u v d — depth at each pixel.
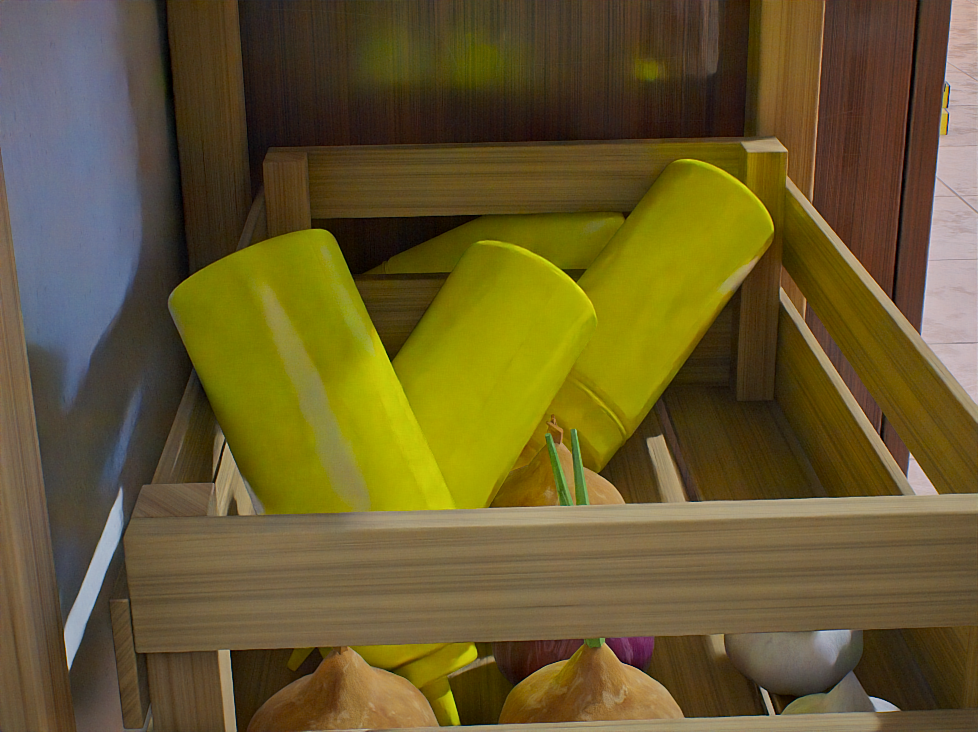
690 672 0.632
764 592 0.454
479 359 0.657
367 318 0.591
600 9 0.912
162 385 0.829
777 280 0.862
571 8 0.911
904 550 0.451
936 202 2.746
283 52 0.914
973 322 2.188
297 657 0.636
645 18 0.915
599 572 0.450
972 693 0.499
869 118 0.942
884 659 0.639
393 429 0.572
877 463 0.681
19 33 0.559
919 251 0.976
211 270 0.568
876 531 0.448
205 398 0.604
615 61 0.923
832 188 0.957
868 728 0.476
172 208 0.876
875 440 0.693
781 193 0.843
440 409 0.647
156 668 0.470
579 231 0.889
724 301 0.805
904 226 0.970
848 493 0.731
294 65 0.917
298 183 0.831
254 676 0.634
